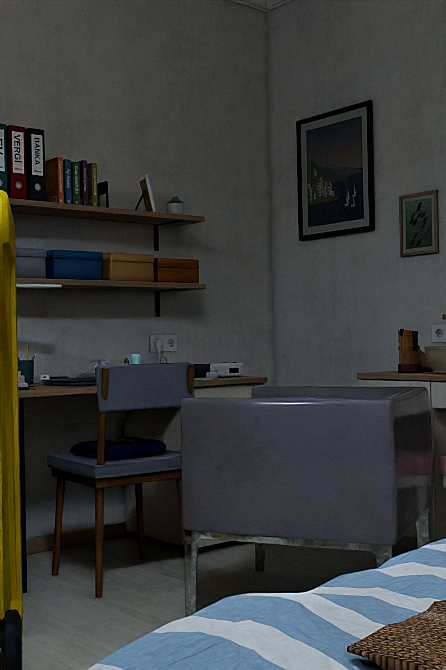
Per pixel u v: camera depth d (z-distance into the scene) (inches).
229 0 180.07
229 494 108.81
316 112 176.14
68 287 151.43
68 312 155.13
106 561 143.34
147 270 156.90
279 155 184.58
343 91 170.48
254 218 183.82
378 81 163.73
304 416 105.12
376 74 164.08
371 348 165.89
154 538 159.32
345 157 169.73
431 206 154.50
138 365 125.82
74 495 155.29
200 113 175.01
